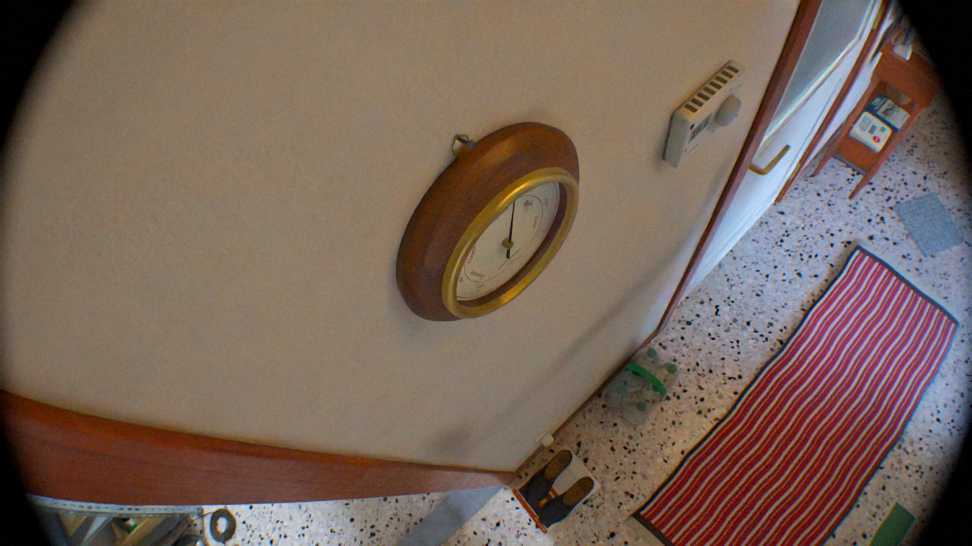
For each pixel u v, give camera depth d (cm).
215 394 27.4
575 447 178.2
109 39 12.4
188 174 17.5
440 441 70.5
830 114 148.3
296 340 29.6
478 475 109.8
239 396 29.2
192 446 27.0
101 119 13.8
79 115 13.2
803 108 108.2
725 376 176.7
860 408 159.1
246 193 20.1
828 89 119.0
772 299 184.7
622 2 29.2
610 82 35.1
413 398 50.7
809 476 154.4
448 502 179.3
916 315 166.8
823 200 197.2
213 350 24.9
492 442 100.8
